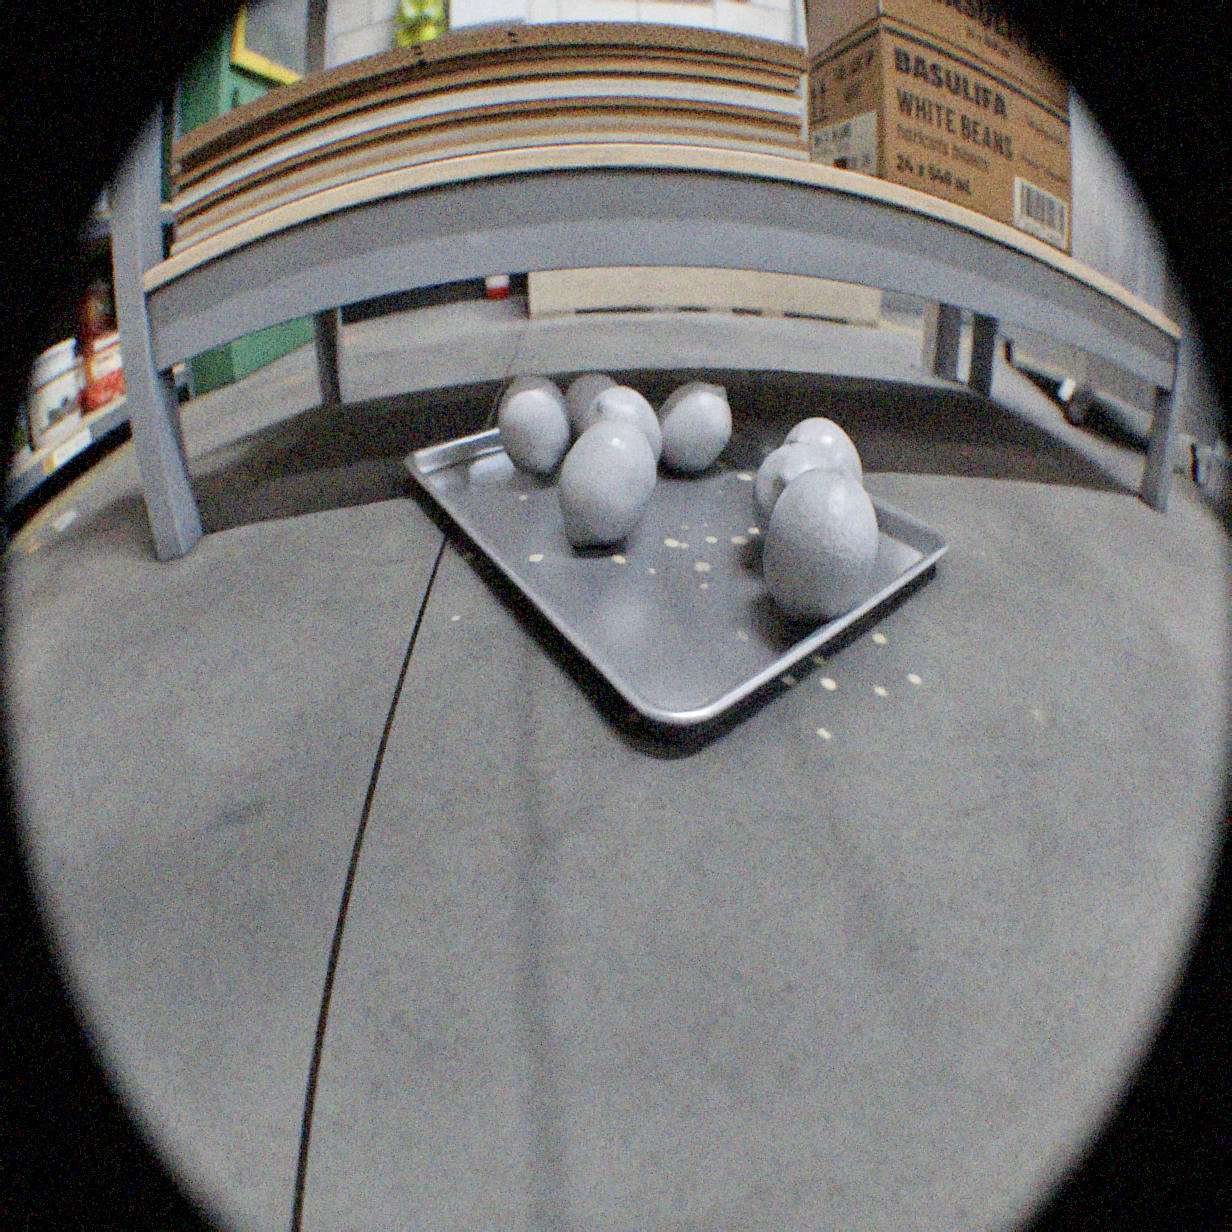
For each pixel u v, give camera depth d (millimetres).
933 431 701
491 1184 122
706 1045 157
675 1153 131
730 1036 159
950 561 400
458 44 330
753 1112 139
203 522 520
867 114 512
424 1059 151
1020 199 502
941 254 419
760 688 281
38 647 332
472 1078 148
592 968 180
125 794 219
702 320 1513
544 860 215
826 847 214
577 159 366
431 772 250
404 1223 109
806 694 287
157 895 178
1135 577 391
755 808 232
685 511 461
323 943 179
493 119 372
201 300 362
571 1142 134
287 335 1878
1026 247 405
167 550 445
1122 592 368
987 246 414
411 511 483
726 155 373
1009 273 425
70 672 303
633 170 381
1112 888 169
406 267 392
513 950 185
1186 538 492
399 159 367
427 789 242
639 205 394
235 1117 119
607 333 1289
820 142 661
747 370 934
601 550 411
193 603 378
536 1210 117
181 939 166
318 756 255
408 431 694
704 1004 168
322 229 364
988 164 487
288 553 434
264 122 325
